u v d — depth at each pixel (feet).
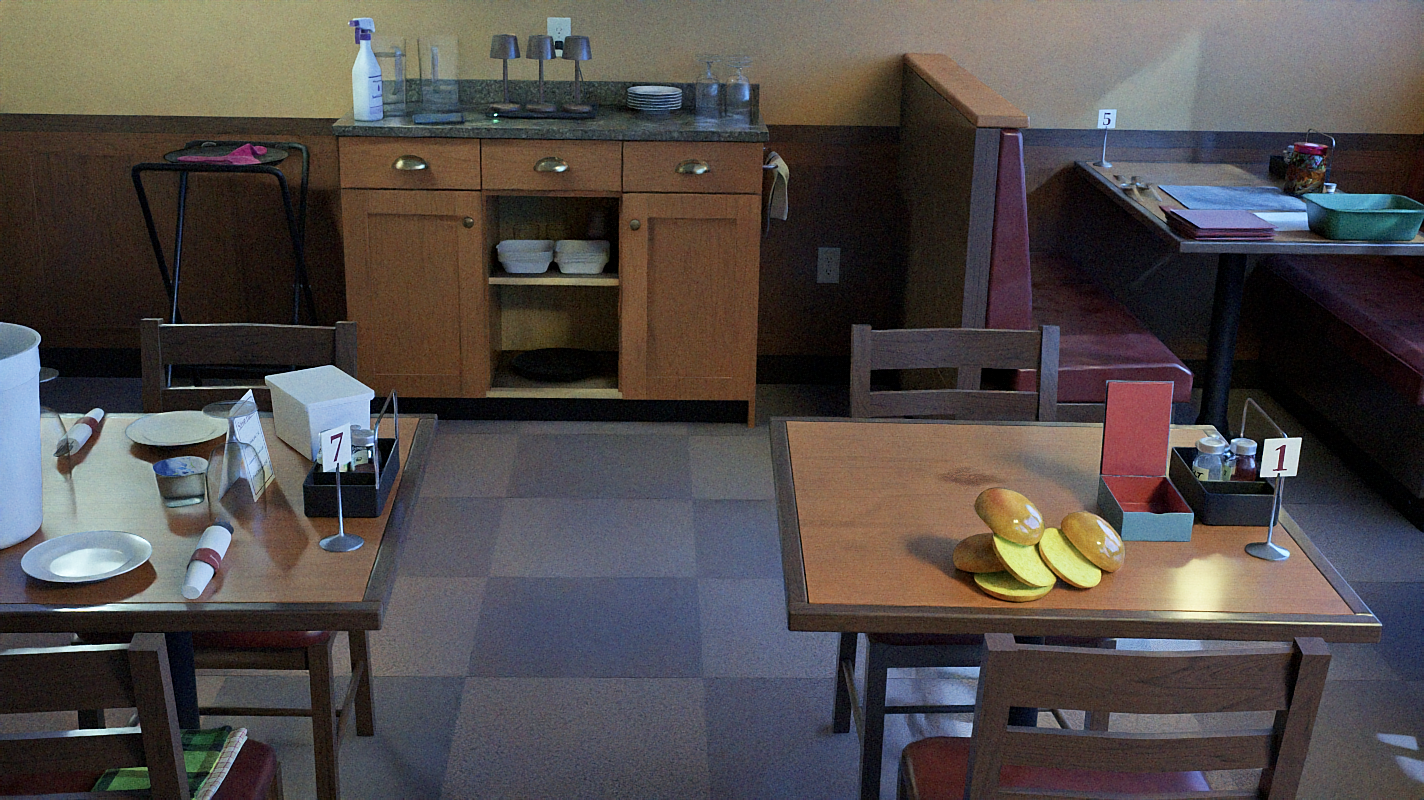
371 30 15.367
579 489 14.779
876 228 17.218
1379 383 14.830
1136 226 17.276
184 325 9.825
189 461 7.973
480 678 11.446
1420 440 14.035
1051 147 16.980
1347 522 14.392
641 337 15.993
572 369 16.758
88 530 7.608
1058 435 9.079
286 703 11.068
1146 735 6.251
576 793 10.097
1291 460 7.482
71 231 17.008
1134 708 6.121
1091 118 16.902
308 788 10.094
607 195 15.610
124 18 16.330
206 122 16.666
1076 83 16.782
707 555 13.475
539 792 10.100
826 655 11.865
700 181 15.512
